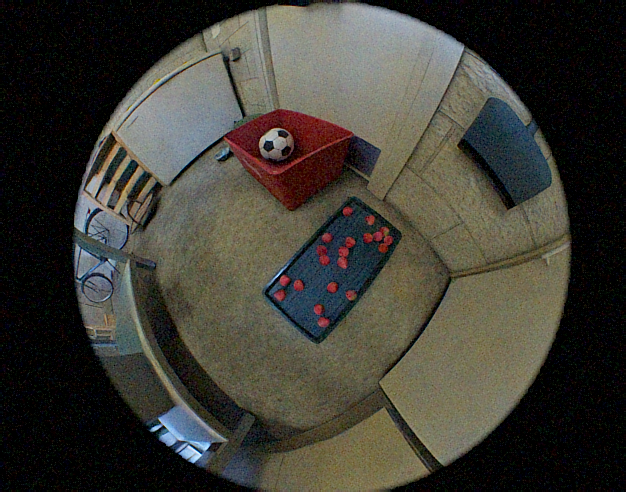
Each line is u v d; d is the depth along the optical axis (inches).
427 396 5.85
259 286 18.61
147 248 19.58
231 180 24.22
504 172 3.49
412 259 19.99
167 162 18.82
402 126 10.06
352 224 21.29
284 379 14.65
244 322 17.02
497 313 5.44
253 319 17.24
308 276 19.06
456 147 7.21
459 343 8.02
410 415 5.01
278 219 21.49
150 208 20.16
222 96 16.63
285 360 15.67
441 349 9.72
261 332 16.75
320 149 13.69
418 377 9.03
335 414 12.42
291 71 10.44
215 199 22.90
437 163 10.55
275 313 17.64
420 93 5.20
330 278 19.03
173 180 26.32
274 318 17.43
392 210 22.37
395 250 20.36
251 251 20.00
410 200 18.09
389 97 8.58
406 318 17.43
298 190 18.07
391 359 15.60
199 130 20.63
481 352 4.62
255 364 15.14
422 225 19.31
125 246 19.32
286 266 18.36
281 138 19.14
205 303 17.37
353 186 23.55
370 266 19.54
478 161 5.62
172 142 15.97
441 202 13.66
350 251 20.11
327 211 21.96
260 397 13.11
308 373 15.14
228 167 25.58
